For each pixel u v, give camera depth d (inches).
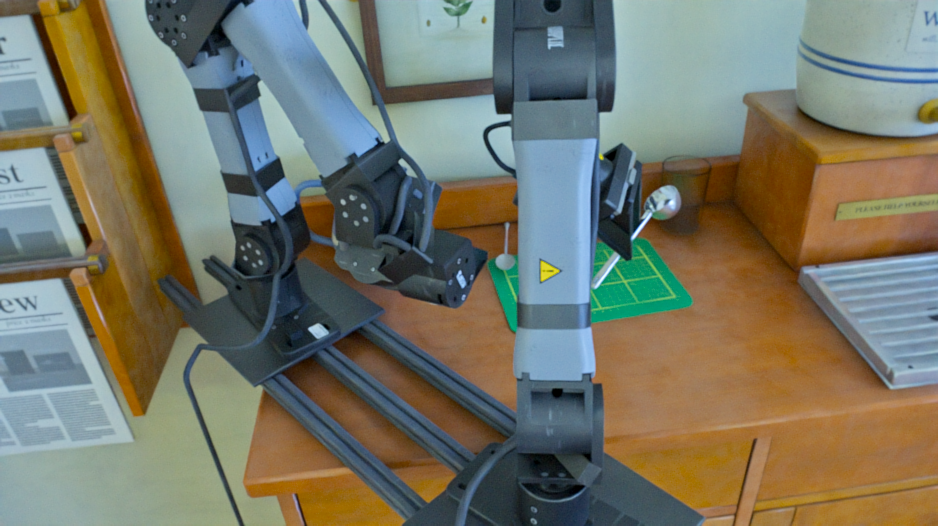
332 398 30.79
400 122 40.61
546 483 21.56
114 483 54.30
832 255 36.32
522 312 20.42
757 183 39.70
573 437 20.57
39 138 32.39
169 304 42.24
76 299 37.66
